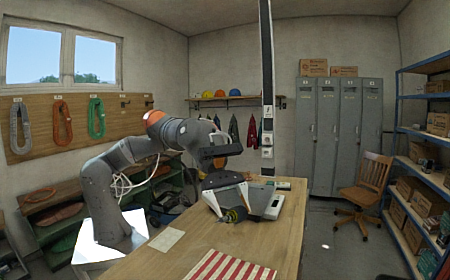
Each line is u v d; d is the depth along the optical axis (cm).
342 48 245.2
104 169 76.0
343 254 144.1
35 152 125.6
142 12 227.7
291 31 273.1
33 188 122.3
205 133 57.1
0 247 72.0
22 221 105.7
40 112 129.3
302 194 105.9
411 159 151.0
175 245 65.4
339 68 222.4
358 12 214.9
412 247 110.1
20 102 104.7
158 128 76.0
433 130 106.8
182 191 308.6
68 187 140.9
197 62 354.9
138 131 258.5
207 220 83.9
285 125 305.9
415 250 103.8
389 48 212.2
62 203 149.5
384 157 169.0
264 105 130.7
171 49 312.4
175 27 299.9
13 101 101.6
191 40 352.3
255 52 304.9
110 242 74.4
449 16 85.2
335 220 202.2
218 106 328.0
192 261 57.3
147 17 246.2
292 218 82.2
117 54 218.1
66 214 132.9
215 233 74.0
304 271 133.3
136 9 215.6
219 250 63.4
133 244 78.2
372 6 188.1
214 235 72.6
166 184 283.7
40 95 127.4
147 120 80.8
